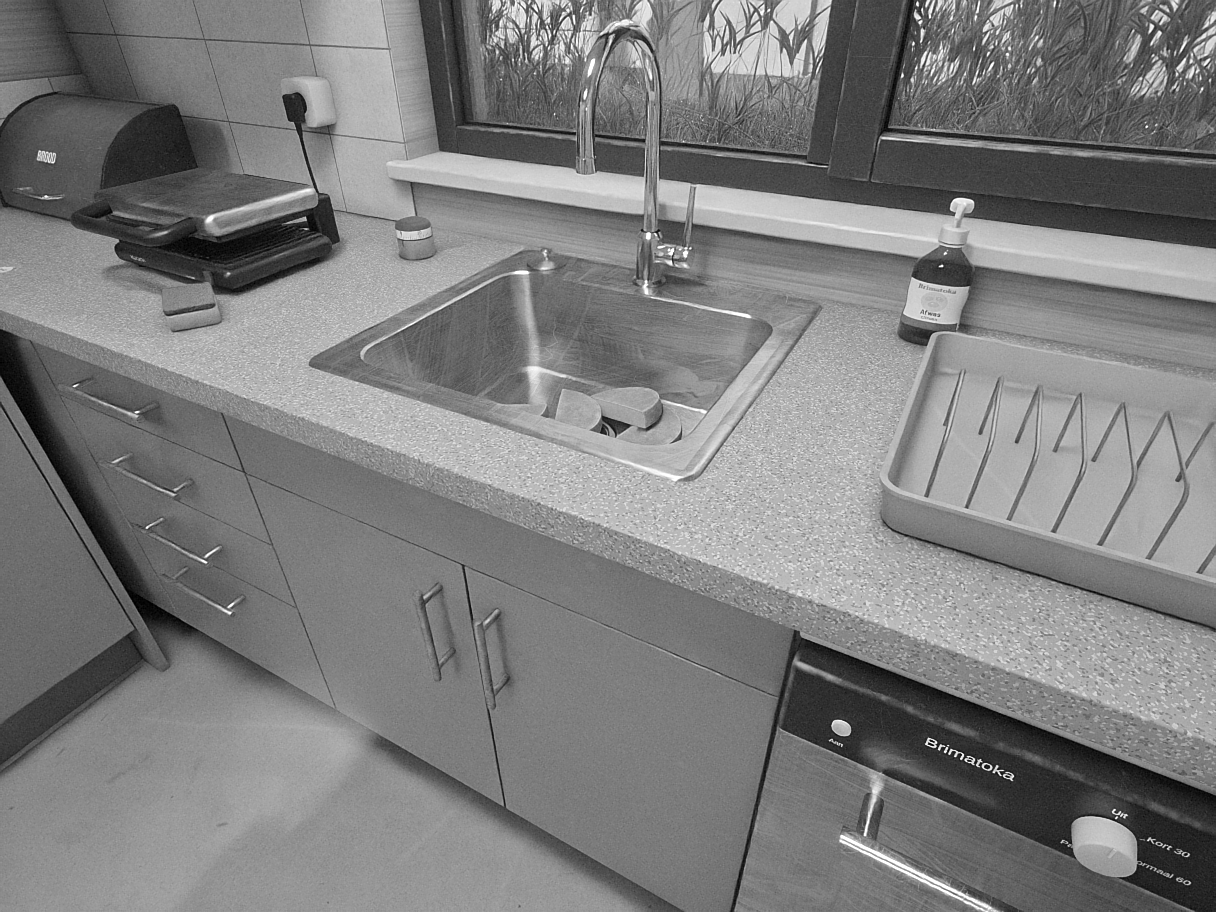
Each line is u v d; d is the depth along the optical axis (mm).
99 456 1240
